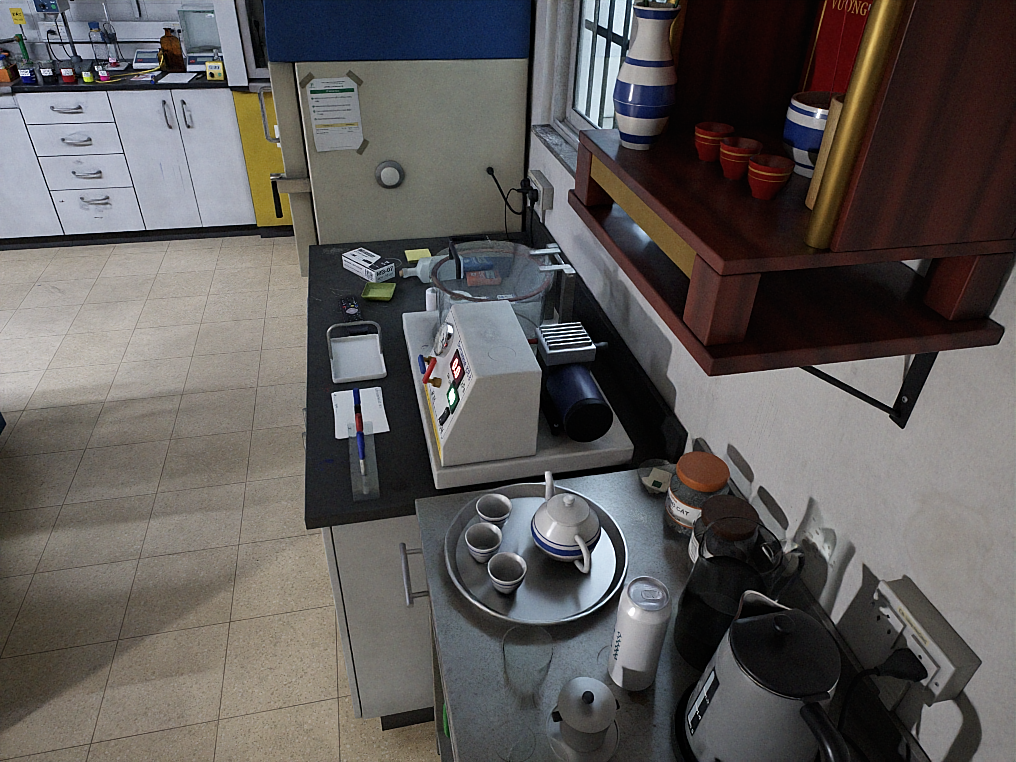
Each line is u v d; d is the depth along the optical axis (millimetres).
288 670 1906
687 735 871
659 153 824
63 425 2739
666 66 778
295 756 1718
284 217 4135
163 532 2300
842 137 558
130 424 2755
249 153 3891
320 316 1894
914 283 750
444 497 1255
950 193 593
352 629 1507
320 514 1295
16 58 3991
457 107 2184
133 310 3490
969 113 553
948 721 798
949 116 551
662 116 805
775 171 678
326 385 1632
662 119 809
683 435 1376
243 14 3471
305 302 3603
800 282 744
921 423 791
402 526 1364
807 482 1013
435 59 2095
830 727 708
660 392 1489
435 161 2264
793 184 746
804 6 861
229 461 2592
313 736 1760
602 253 1748
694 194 712
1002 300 676
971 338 671
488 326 1361
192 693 1845
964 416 733
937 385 764
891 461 844
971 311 679
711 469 1146
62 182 3813
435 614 1051
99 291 3642
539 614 1051
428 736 1767
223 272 3858
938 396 764
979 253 639
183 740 1743
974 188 596
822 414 963
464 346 1307
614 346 1676
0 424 2604
